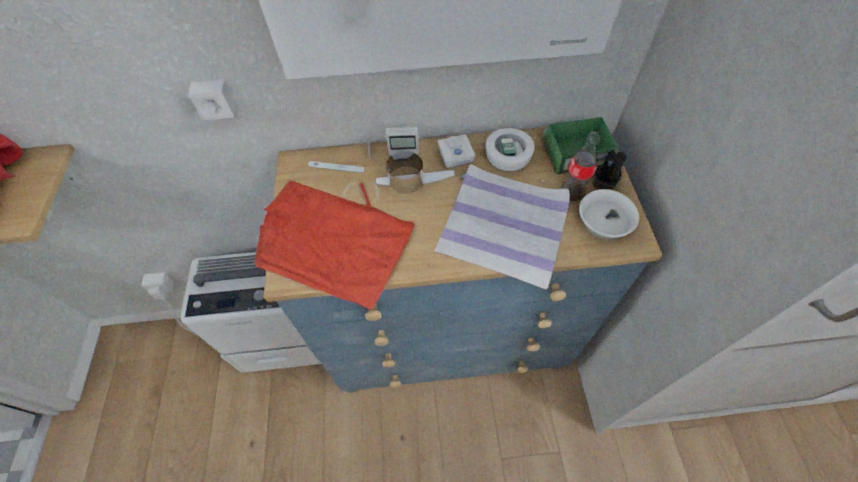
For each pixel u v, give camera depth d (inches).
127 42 33.57
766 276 28.30
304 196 40.31
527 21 29.11
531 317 45.60
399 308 40.46
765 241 28.10
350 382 57.26
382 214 38.08
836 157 22.91
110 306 66.13
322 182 41.35
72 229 50.74
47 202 37.48
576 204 39.52
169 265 58.85
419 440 60.79
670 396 47.68
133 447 60.98
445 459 59.51
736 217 30.40
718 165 31.64
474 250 37.20
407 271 36.33
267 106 39.70
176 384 65.32
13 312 55.76
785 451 59.28
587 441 60.35
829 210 23.59
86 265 56.85
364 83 38.79
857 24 21.21
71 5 31.00
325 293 35.90
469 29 29.15
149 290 59.28
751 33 27.54
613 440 60.36
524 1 27.98
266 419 62.56
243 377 65.68
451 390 64.17
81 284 60.38
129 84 36.47
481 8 28.06
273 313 50.59
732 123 29.89
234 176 46.49
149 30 33.01
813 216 24.56
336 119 41.73
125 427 62.35
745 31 28.00
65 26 32.13
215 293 51.29
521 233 37.99
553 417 62.02
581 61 39.29
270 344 57.74
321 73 30.68
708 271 33.90
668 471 58.30
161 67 35.54
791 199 25.87
